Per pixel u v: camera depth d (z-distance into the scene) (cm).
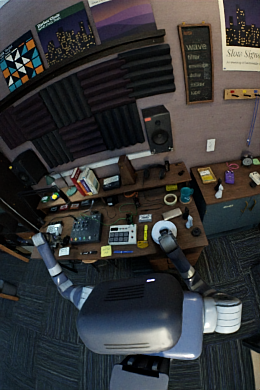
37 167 107.3
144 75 69.4
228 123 92.5
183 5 39.3
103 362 90.3
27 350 98.8
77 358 94.3
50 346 103.8
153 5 40.7
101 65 64.1
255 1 27.2
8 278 174.4
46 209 139.5
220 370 64.6
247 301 97.8
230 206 100.5
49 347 102.9
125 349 13.3
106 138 99.7
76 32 48.5
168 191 120.7
